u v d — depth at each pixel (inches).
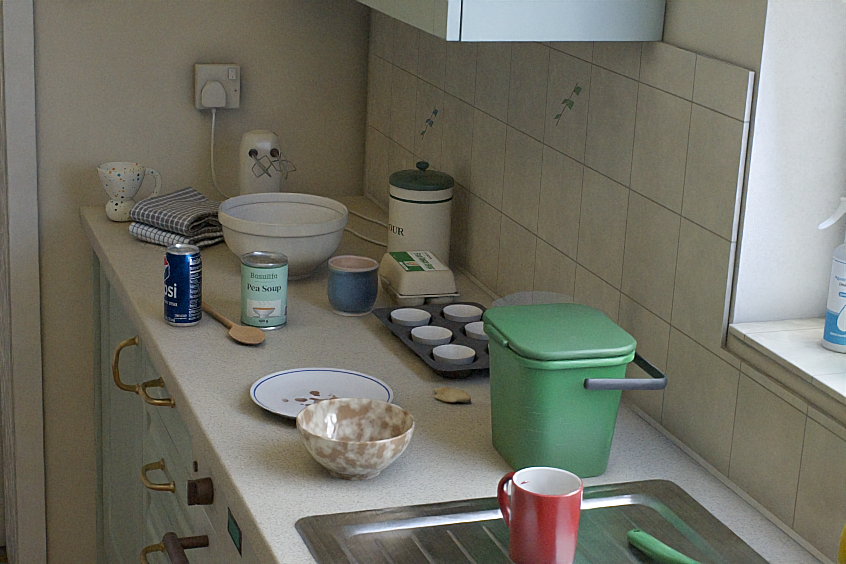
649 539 71.46
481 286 109.39
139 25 125.33
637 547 71.63
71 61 124.37
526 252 101.92
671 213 83.30
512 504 69.39
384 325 100.67
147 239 115.56
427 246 109.89
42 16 122.63
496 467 79.91
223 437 81.96
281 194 113.85
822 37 75.55
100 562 134.32
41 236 127.62
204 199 119.99
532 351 75.71
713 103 78.57
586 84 92.17
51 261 128.49
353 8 130.78
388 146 127.42
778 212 77.61
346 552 69.96
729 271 78.12
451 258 115.08
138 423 112.23
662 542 72.92
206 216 115.00
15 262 126.97
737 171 76.77
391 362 94.11
